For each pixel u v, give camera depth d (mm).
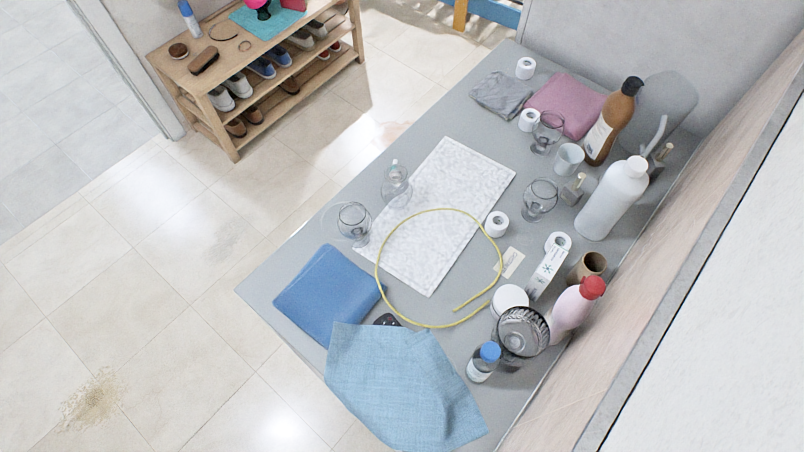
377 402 768
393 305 853
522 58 1124
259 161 2138
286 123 2252
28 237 1951
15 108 2317
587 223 884
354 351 810
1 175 2112
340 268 879
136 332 1744
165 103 2029
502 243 914
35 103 2333
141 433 1570
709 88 983
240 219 1985
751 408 209
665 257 539
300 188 2062
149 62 1868
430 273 879
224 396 1627
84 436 1567
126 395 1632
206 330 1745
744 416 209
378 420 754
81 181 2091
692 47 948
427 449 733
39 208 2022
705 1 875
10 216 2003
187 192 2056
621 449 314
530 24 1172
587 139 983
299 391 1633
